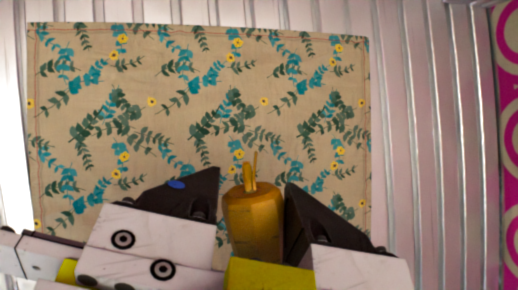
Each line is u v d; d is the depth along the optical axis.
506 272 0.454
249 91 0.364
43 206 0.319
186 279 0.118
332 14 0.384
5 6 0.304
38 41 0.313
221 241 0.362
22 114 0.314
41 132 0.316
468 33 0.433
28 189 0.316
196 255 0.127
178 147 0.348
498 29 0.432
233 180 0.363
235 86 0.360
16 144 0.312
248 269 0.115
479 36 0.438
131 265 0.116
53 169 0.320
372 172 0.403
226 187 0.361
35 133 0.315
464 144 0.435
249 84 0.363
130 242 0.123
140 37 0.336
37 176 0.317
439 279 0.443
